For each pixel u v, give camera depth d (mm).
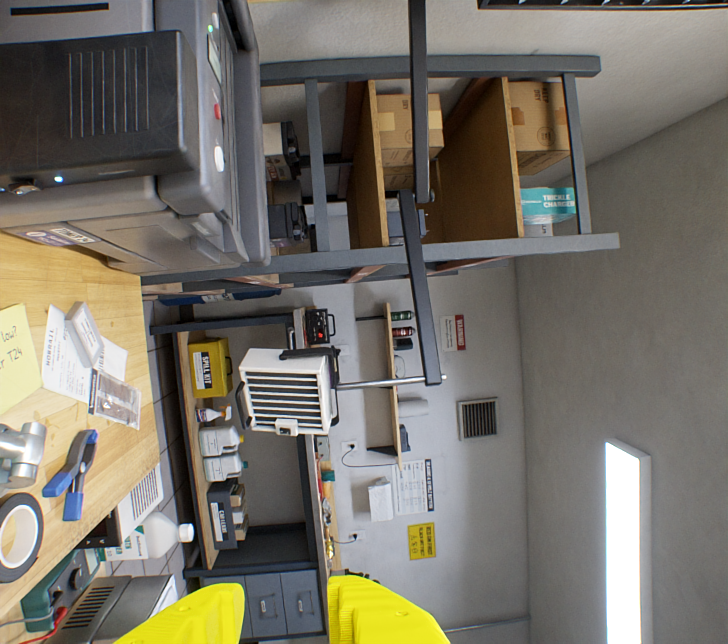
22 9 309
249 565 2800
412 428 3431
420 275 817
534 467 3331
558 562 2983
